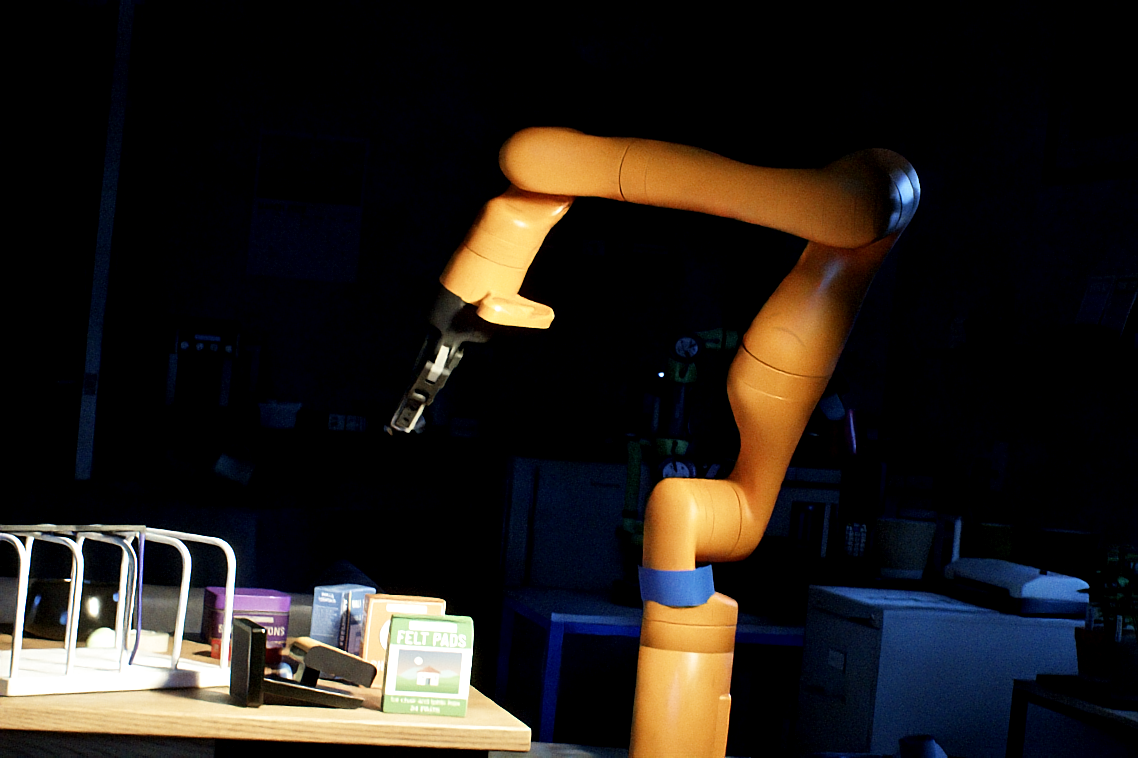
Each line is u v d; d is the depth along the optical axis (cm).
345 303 724.0
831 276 253.1
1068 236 517.4
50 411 846.5
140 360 713.1
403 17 724.2
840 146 658.7
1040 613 427.6
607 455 693.0
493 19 729.4
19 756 230.6
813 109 682.8
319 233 721.2
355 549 565.8
